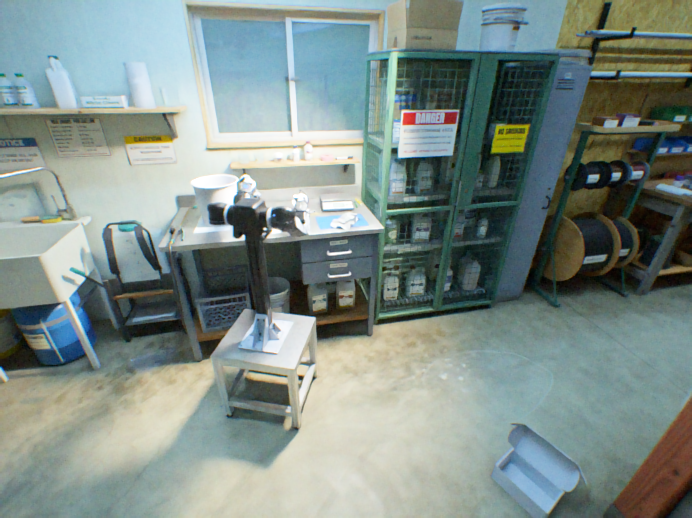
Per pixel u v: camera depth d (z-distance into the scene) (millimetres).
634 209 3380
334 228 2081
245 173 2327
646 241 3317
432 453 1756
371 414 1955
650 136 2986
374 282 2308
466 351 2407
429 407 1999
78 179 2175
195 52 2059
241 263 2707
